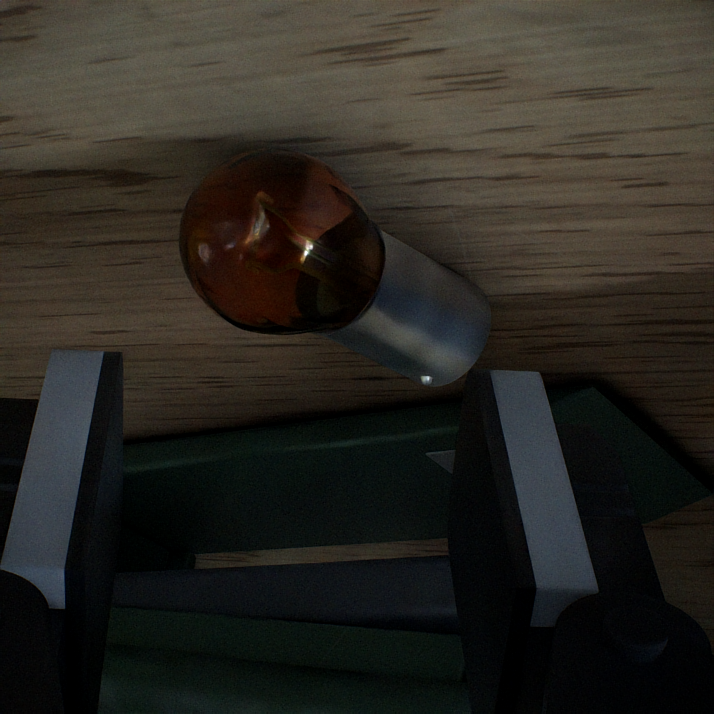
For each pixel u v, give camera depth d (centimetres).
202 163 20.6
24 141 21.0
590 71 17.2
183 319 24.8
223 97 19.1
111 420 14.4
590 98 17.6
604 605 12.3
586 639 11.9
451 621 24.7
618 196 19.3
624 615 11.9
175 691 26.5
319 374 25.6
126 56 18.7
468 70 17.6
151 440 29.6
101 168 21.2
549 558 12.9
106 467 14.1
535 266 21.2
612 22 16.4
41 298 25.2
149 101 19.5
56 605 12.5
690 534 28.5
